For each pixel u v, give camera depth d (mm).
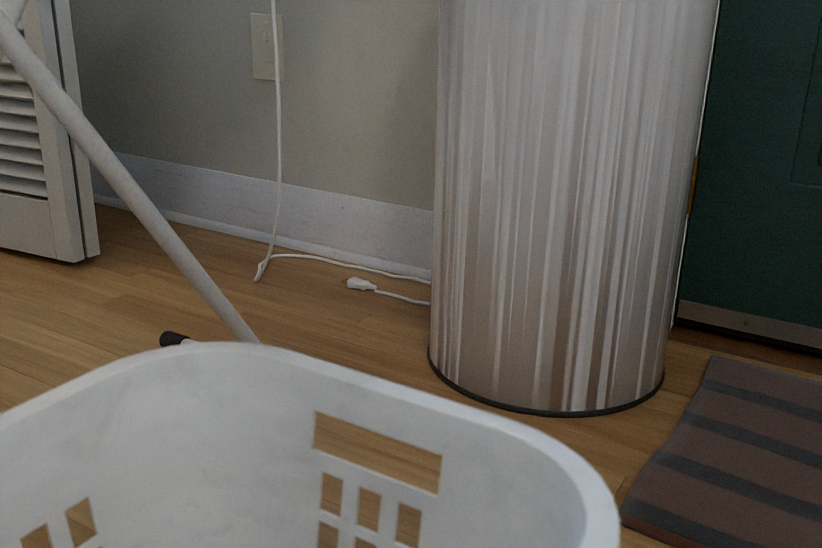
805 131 1131
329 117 1544
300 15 1509
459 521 549
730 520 849
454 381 1120
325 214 1603
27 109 1458
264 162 1665
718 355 1238
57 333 1269
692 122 986
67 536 560
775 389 1119
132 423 601
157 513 623
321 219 1612
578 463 490
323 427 1025
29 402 546
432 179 1465
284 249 1663
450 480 548
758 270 1212
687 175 1018
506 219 987
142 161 1848
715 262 1242
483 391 1084
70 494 560
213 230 1773
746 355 1235
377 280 1508
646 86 915
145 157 1851
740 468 938
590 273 987
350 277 1520
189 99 1724
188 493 635
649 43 898
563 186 949
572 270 985
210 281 949
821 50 1092
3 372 1146
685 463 946
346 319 1339
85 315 1335
